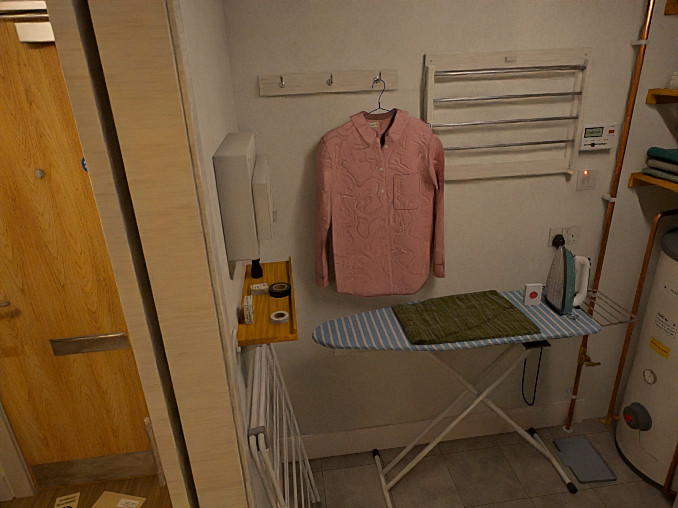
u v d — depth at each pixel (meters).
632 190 1.982
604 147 1.850
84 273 1.797
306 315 1.998
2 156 1.600
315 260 1.849
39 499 2.133
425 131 1.693
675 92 1.694
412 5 1.591
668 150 1.794
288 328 1.149
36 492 2.161
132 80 0.688
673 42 1.763
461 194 1.882
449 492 2.084
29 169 1.627
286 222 1.826
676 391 1.880
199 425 0.944
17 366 1.908
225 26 1.533
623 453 2.196
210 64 1.091
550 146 1.855
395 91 1.692
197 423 0.941
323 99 1.669
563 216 1.984
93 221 1.726
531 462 2.220
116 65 0.678
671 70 1.803
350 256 1.852
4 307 1.805
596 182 1.944
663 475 2.014
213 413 0.937
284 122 1.681
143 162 0.734
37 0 1.405
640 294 2.031
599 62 1.753
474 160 1.834
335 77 1.630
